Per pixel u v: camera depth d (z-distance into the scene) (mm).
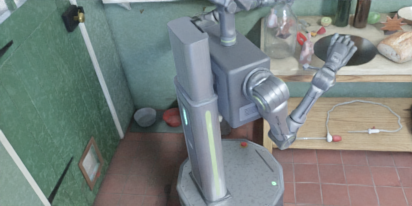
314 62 1805
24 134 1592
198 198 1888
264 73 1327
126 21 2375
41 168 1715
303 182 2198
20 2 1590
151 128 2703
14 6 1530
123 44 2500
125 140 2644
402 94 2455
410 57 1694
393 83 2407
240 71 1320
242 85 1354
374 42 1880
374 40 1894
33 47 1648
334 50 1567
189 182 1973
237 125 1484
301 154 2364
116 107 2539
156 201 2211
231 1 1286
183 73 1413
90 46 2158
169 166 2410
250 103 1440
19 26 1553
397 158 2256
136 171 2409
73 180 2002
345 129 2274
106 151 2416
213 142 1579
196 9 2248
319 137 2248
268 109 1295
